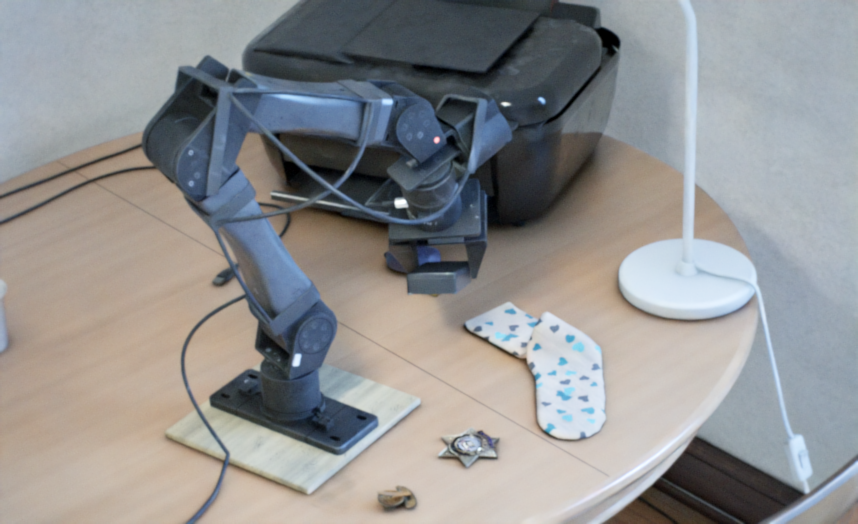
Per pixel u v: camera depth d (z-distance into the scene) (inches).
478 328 96.65
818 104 112.86
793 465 100.36
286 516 85.13
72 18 112.98
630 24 121.62
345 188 107.48
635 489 90.76
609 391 92.22
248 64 105.81
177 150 80.48
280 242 85.76
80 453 89.57
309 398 89.43
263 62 105.20
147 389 93.74
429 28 106.59
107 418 91.83
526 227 105.44
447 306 99.03
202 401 92.73
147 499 86.49
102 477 87.97
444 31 106.15
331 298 100.08
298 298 86.78
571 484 86.31
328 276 101.91
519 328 96.53
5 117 112.26
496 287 100.40
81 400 93.16
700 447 130.62
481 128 88.93
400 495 85.35
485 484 86.53
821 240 116.49
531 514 84.63
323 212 107.63
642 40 121.36
